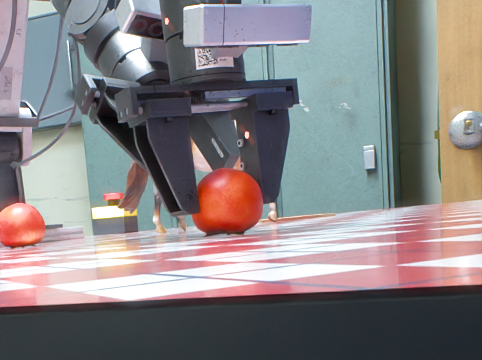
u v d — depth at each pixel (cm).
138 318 14.6
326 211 207.9
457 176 173.4
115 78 66.7
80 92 62.5
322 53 201.9
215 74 54.0
